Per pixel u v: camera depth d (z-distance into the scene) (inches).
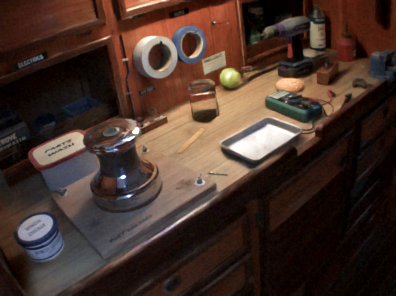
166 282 26.20
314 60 52.44
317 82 45.33
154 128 40.29
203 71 46.15
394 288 54.13
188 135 38.14
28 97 42.30
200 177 29.42
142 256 23.53
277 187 32.10
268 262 35.38
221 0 44.19
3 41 28.71
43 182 34.00
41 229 24.61
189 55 43.86
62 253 25.37
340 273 53.69
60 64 44.03
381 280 56.23
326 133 34.68
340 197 42.93
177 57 41.48
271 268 37.15
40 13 30.12
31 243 23.36
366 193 52.78
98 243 24.95
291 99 38.61
